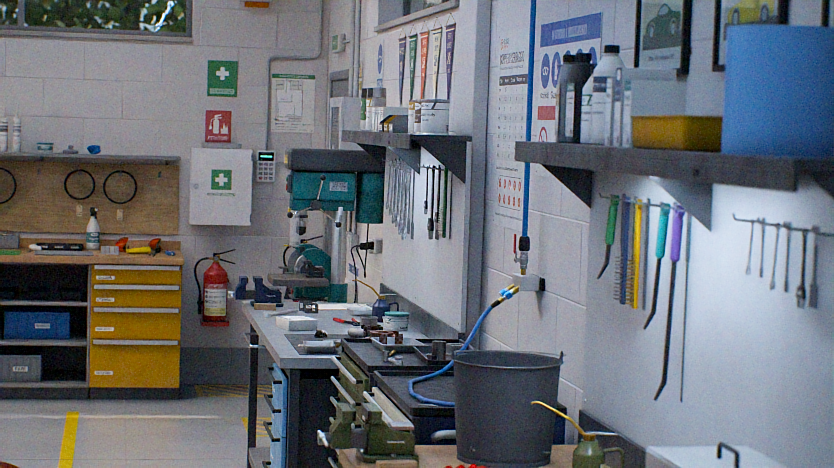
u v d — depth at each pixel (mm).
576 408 5000
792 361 3190
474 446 4282
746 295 3429
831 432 3011
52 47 10740
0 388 10259
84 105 10804
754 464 3029
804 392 3132
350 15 10046
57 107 10774
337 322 7269
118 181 10864
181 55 10889
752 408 3385
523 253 5437
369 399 5137
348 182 8319
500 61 6062
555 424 4740
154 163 10912
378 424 4297
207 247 11015
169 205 10934
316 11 11024
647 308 4062
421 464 4281
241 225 10891
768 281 3315
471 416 4278
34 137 10763
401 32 8223
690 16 4058
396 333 6468
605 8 4782
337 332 6922
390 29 8577
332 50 10494
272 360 11150
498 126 6074
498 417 4242
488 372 4236
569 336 5093
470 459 4300
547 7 5430
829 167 2670
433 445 4541
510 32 5916
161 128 10903
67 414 9806
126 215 10890
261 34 10971
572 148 3953
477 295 6316
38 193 10779
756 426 3362
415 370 5469
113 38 10783
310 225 11126
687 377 3770
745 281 3435
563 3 5234
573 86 4275
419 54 7720
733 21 3760
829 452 3018
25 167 10752
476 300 6317
